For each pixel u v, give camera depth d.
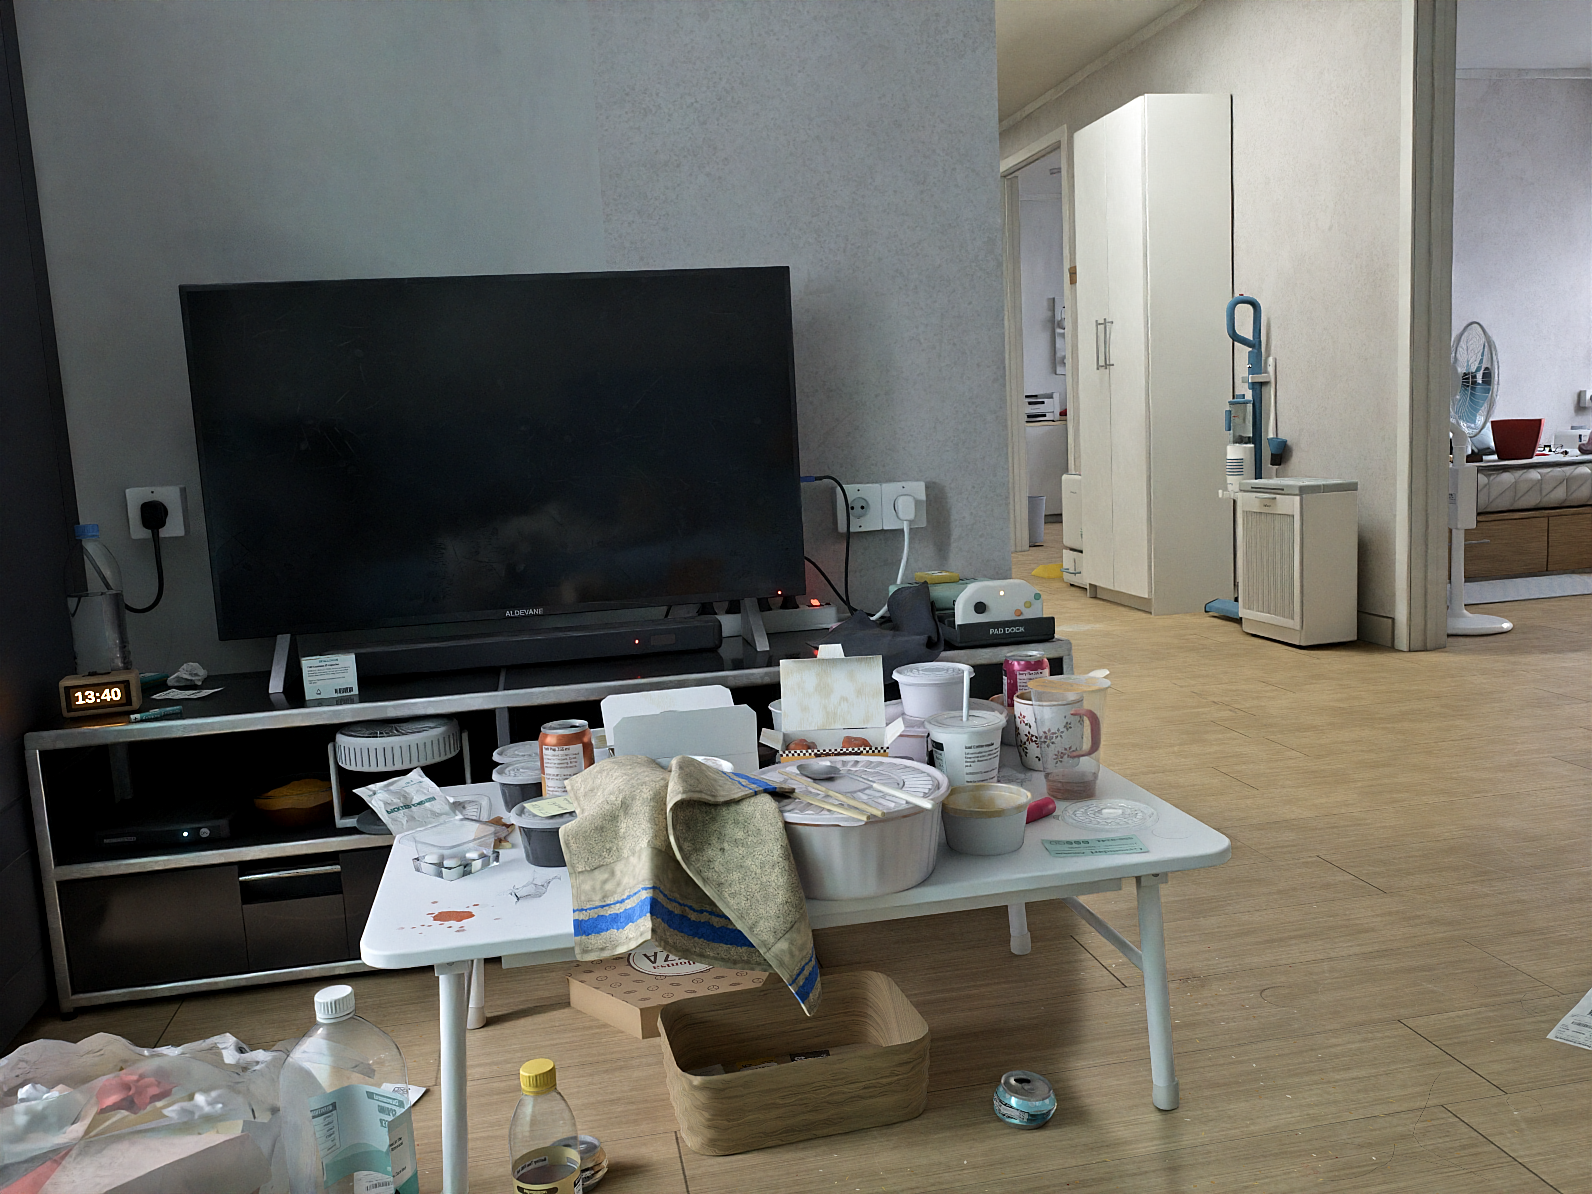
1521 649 3.898
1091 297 5.139
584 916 1.251
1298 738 3.022
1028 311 9.290
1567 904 1.981
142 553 2.167
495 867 1.440
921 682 1.697
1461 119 6.274
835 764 1.452
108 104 2.075
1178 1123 1.437
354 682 1.952
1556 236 6.451
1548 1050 1.551
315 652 2.240
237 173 2.124
